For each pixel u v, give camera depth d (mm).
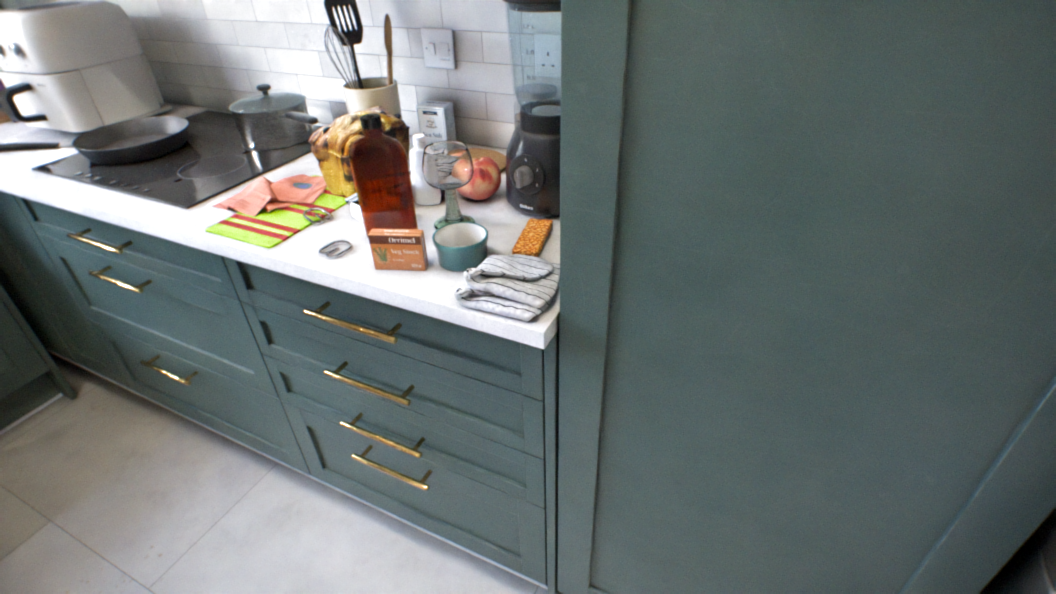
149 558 1439
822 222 545
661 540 943
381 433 1165
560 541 1077
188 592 1362
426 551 1439
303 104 1371
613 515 966
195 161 1305
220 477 1651
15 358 1753
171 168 1272
